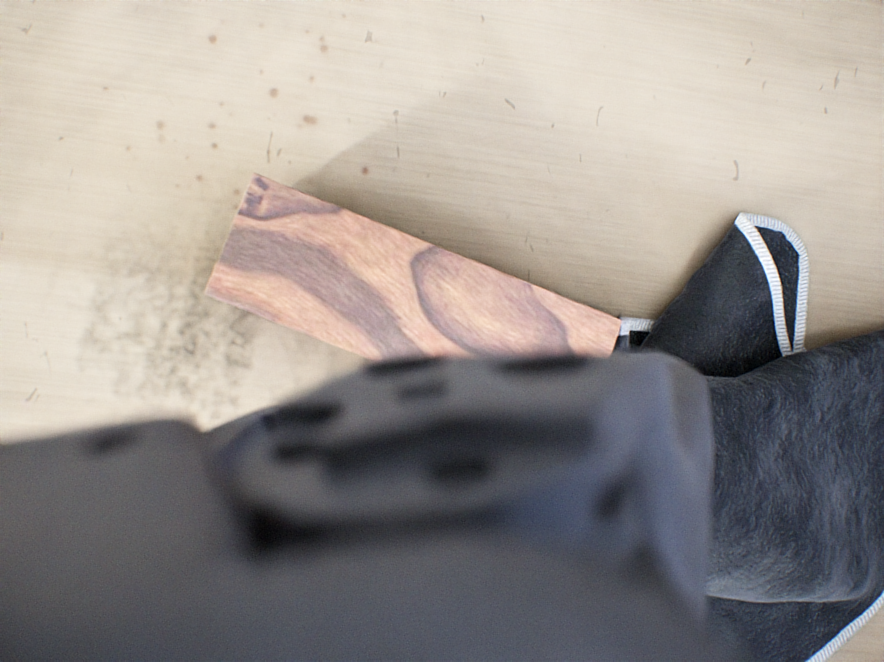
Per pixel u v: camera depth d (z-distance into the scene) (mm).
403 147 210
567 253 214
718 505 173
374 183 208
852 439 214
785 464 192
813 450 201
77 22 200
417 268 179
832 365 204
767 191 223
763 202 222
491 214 212
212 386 201
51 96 199
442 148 211
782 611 214
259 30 206
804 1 226
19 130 198
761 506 181
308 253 176
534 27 216
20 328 196
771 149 223
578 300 214
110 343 198
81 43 200
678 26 221
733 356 209
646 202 218
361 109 209
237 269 174
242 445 84
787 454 194
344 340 176
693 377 75
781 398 192
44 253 197
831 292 224
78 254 198
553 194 215
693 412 63
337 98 208
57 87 199
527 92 215
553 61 216
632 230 217
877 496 217
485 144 213
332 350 205
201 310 202
